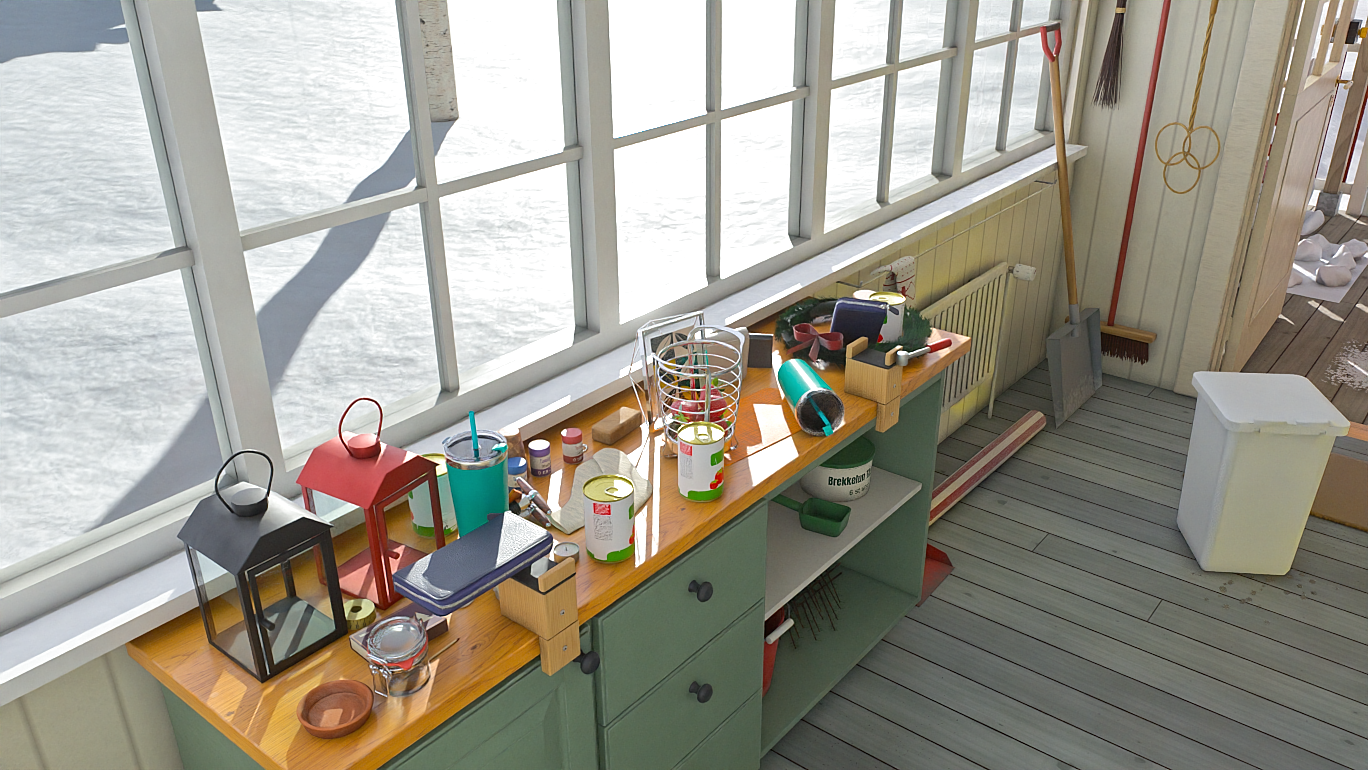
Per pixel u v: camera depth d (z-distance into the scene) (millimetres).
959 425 3714
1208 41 3447
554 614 1443
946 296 3222
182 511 1564
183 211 1452
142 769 1568
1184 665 2603
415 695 1355
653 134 2153
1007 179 3364
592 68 1941
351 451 1481
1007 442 3476
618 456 1883
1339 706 2472
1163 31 3515
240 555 1308
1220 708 2469
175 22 1355
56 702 1438
